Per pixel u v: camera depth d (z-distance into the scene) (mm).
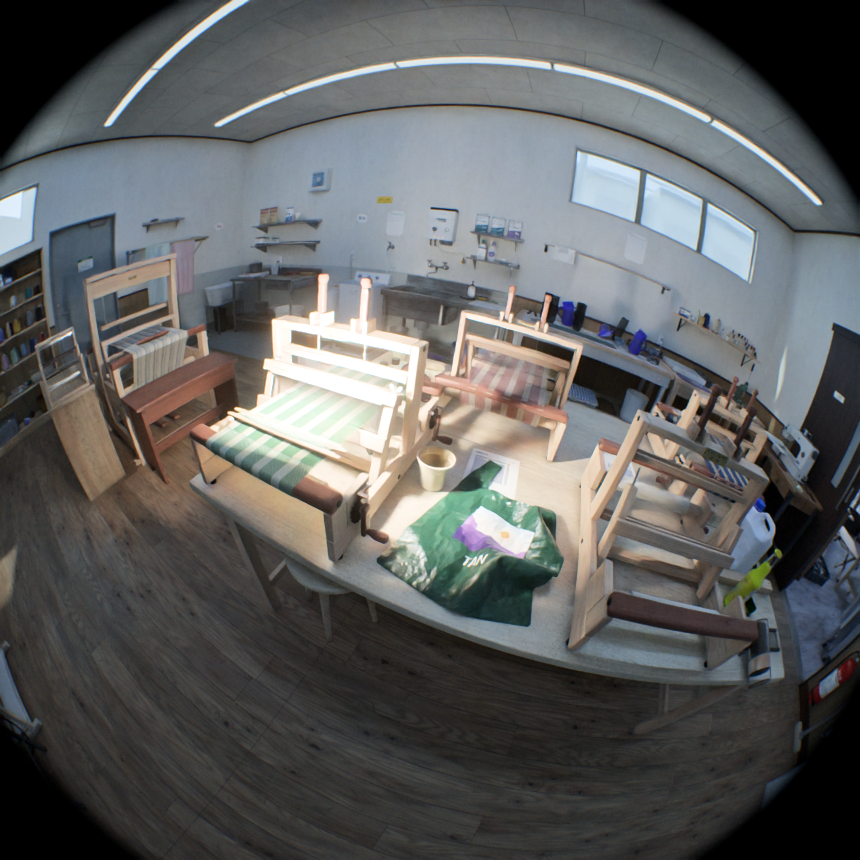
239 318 3884
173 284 1749
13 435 1295
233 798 430
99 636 717
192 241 2910
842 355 696
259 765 584
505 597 575
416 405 752
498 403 1017
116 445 1746
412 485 826
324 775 616
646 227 2053
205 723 649
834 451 837
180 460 1767
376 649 1080
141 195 1969
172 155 1974
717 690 456
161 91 747
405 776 655
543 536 652
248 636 1012
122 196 1730
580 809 466
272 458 580
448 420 1115
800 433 1140
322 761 662
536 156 2127
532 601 573
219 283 3887
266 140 2820
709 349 2305
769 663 266
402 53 1101
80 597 804
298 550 616
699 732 583
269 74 1175
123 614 865
